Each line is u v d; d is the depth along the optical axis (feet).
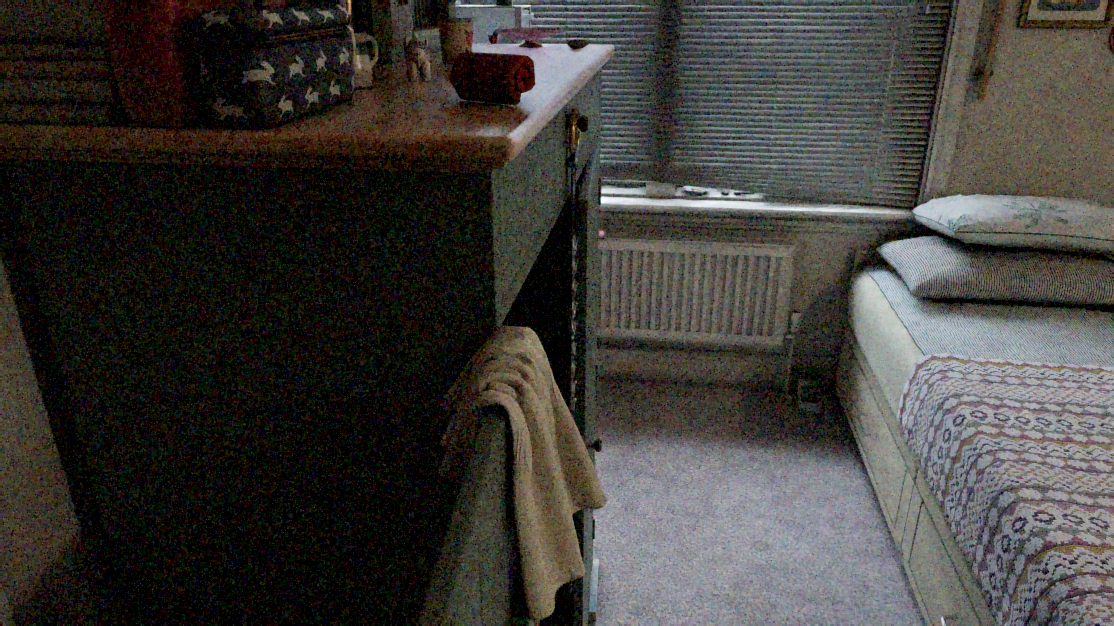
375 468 2.677
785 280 9.320
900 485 7.083
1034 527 4.605
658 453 8.834
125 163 2.371
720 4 8.713
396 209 2.307
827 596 6.768
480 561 1.651
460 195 2.263
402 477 2.675
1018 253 7.976
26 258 2.672
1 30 2.271
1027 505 4.763
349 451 2.664
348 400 2.586
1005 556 4.745
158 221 2.431
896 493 7.187
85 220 2.465
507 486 2.066
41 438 2.779
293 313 2.489
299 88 2.340
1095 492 4.893
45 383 2.784
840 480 8.351
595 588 6.721
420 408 2.559
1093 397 6.032
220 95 2.172
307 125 2.283
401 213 2.310
